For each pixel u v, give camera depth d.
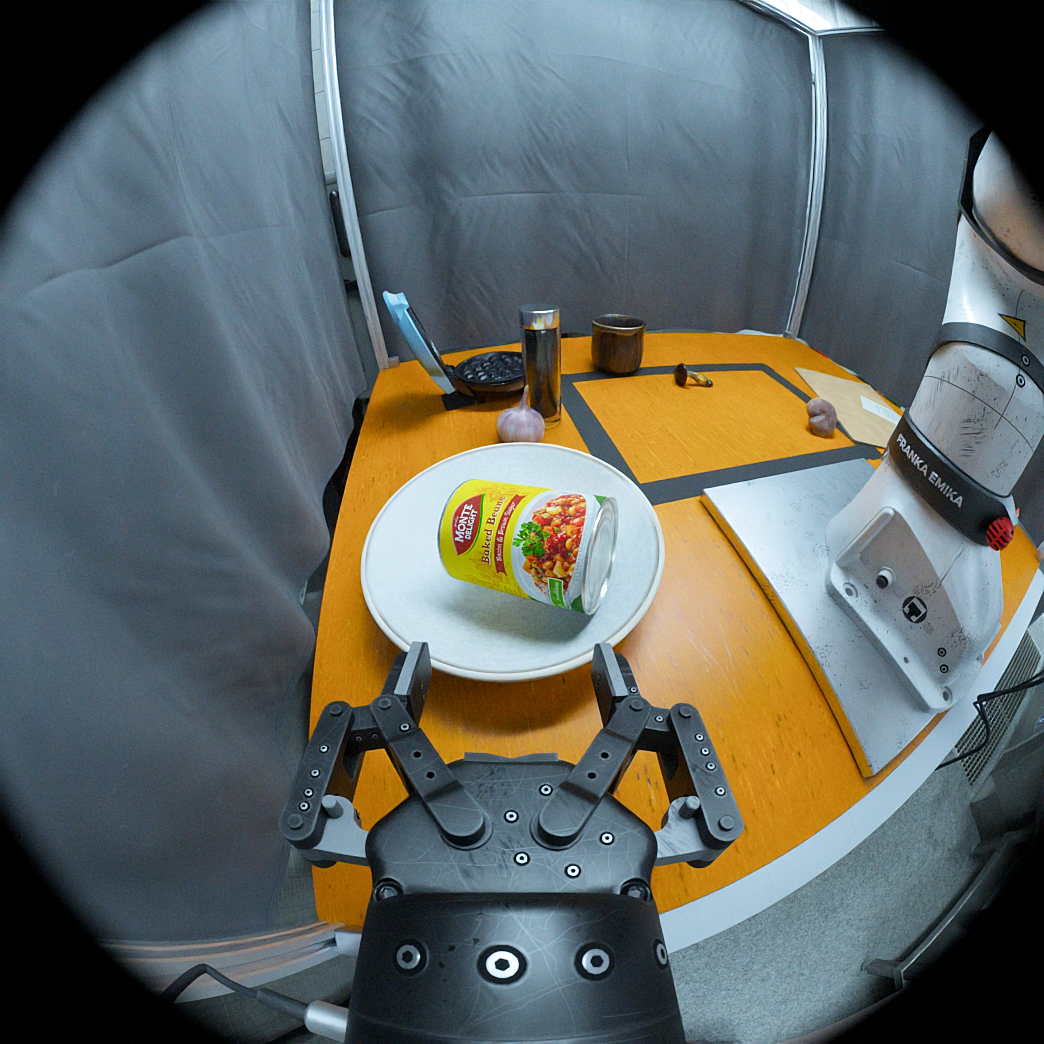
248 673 0.186
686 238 0.601
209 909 0.070
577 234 0.576
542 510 0.218
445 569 0.251
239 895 0.093
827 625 0.223
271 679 0.207
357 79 0.280
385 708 0.120
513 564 0.218
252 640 0.193
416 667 0.145
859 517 0.232
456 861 0.071
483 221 0.523
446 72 0.308
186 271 0.134
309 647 0.252
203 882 0.076
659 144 0.448
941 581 0.154
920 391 0.165
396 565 0.276
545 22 0.250
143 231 0.093
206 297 0.159
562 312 0.691
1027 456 0.090
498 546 0.221
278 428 0.292
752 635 0.243
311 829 0.071
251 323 0.247
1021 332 0.071
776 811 0.152
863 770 0.148
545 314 0.352
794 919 0.427
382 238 0.499
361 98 0.310
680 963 0.425
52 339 0.054
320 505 0.368
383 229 0.489
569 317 0.702
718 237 0.590
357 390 0.571
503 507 0.227
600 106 0.386
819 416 0.419
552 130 0.423
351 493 0.389
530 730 0.212
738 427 0.443
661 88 0.359
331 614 0.279
